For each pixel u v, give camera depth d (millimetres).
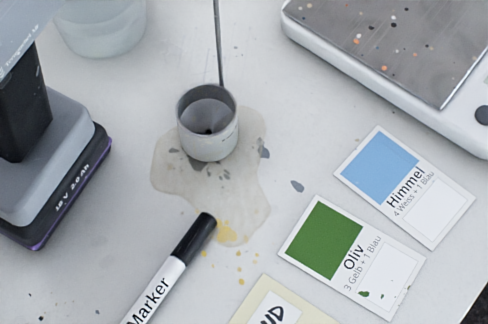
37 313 618
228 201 653
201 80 699
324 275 626
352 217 645
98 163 654
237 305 618
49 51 712
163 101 691
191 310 617
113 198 655
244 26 721
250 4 730
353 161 664
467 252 634
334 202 652
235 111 633
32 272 631
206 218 631
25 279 628
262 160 667
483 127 648
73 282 627
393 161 664
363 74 674
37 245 621
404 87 659
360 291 620
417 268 627
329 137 675
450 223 642
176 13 727
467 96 659
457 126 648
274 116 684
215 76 700
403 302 618
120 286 625
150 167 666
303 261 630
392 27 681
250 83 697
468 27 680
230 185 659
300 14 687
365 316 614
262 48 711
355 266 628
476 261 631
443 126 656
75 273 630
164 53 710
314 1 692
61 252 637
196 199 654
